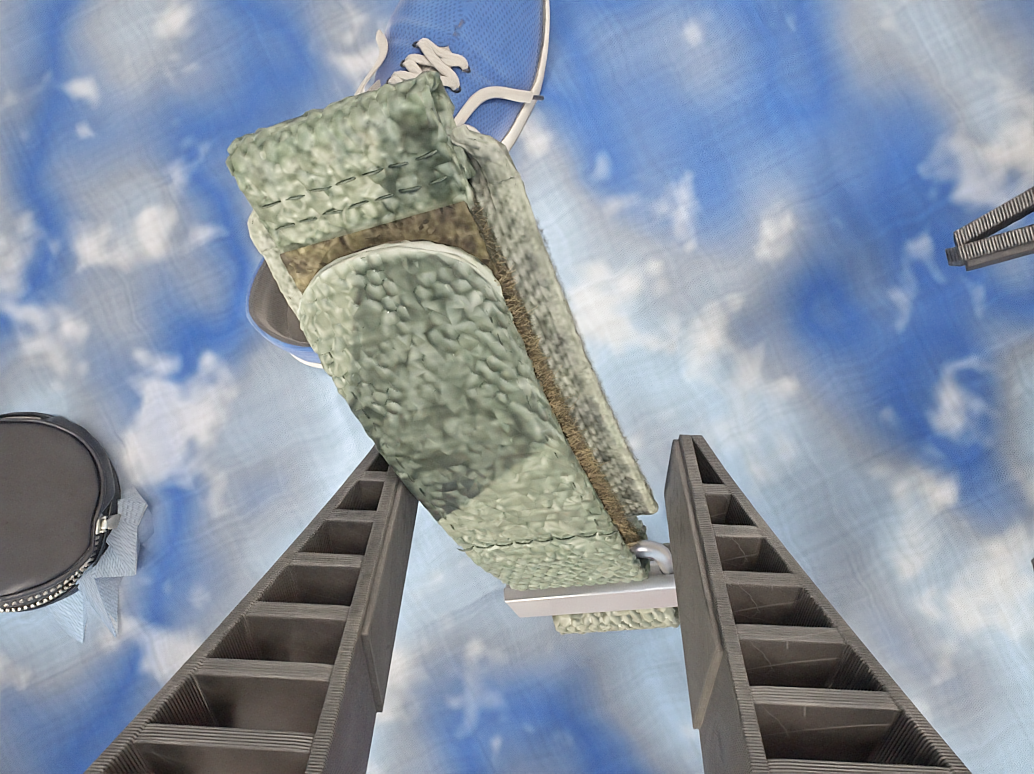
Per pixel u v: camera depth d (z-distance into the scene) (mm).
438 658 334
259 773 93
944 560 328
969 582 327
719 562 112
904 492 329
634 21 338
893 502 329
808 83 332
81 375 343
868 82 334
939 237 331
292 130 94
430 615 335
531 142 339
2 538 293
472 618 334
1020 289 329
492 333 101
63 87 347
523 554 139
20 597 287
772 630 102
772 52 333
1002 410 326
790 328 333
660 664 331
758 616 114
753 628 103
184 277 342
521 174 339
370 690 111
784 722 96
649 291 335
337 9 343
